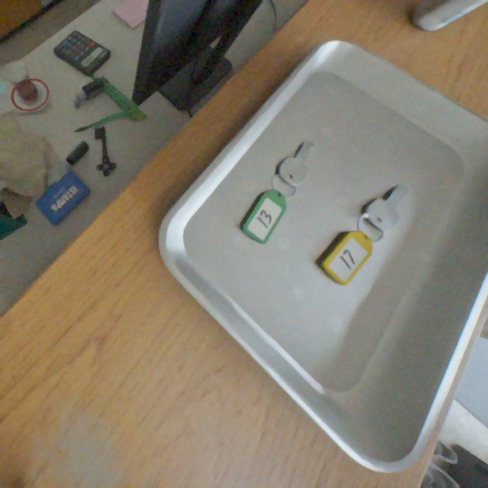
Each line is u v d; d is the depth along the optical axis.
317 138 0.166
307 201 0.152
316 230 0.146
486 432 0.869
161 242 0.128
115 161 0.426
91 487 0.111
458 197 0.152
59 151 0.433
